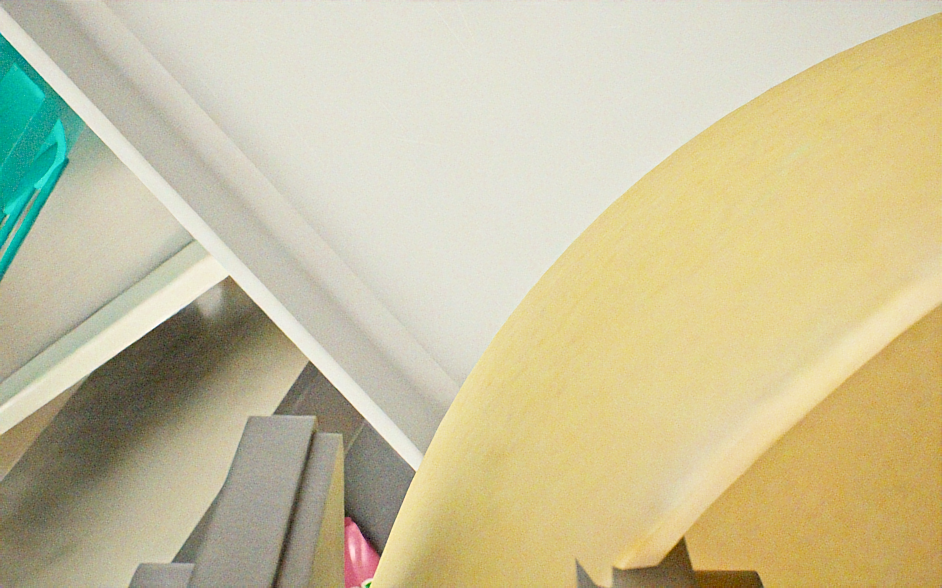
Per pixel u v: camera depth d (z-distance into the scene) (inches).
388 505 44.13
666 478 4.55
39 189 33.24
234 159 18.54
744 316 4.80
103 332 31.92
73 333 34.44
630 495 4.64
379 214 18.34
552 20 16.38
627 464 4.75
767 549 10.08
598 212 17.39
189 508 40.38
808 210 5.05
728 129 6.40
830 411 9.85
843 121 5.50
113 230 33.18
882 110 5.38
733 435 4.46
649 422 4.80
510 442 5.52
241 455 5.23
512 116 17.12
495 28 16.64
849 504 10.09
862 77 5.84
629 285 5.60
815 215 4.99
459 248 18.23
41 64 17.61
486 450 5.68
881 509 10.15
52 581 44.36
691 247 5.44
